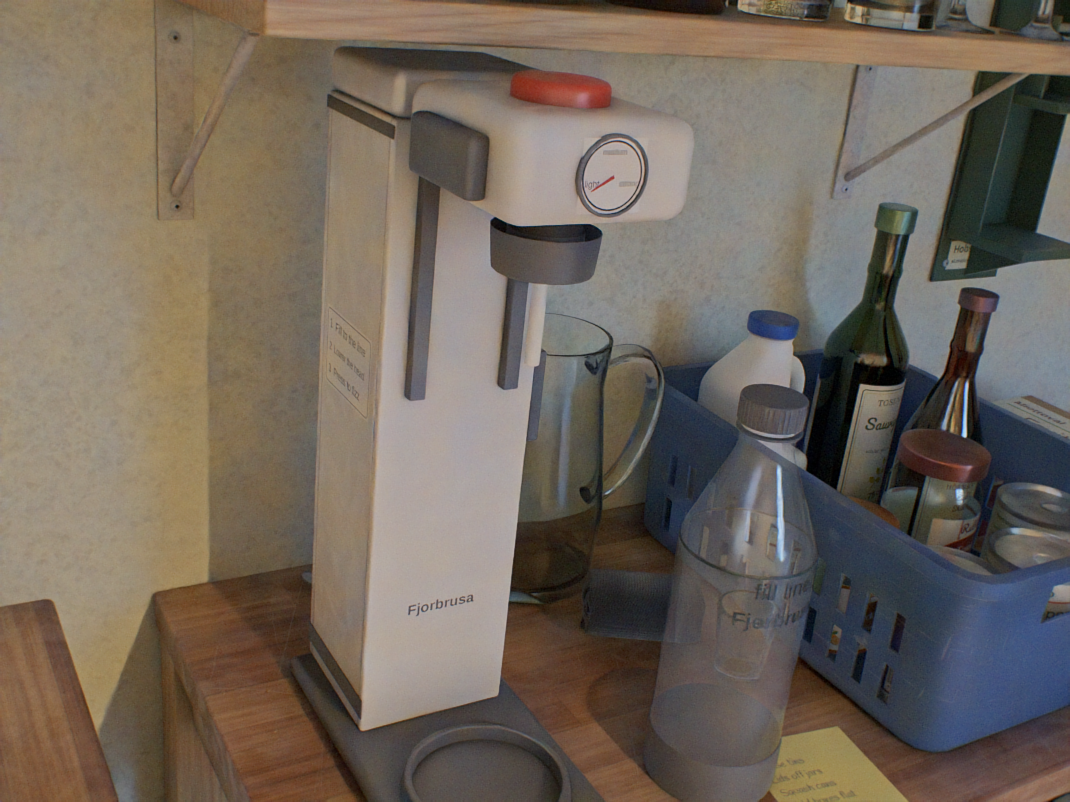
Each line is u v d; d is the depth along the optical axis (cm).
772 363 95.2
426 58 64.1
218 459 87.5
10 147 72.4
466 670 76.0
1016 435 99.3
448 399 67.3
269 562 93.1
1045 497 94.2
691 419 94.6
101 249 77.5
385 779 69.8
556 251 54.8
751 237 105.6
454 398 67.5
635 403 106.2
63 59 72.0
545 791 70.2
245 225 81.8
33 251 75.4
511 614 90.7
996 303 94.3
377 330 64.2
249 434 88.0
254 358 85.9
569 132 50.1
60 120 73.2
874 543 79.5
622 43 62.1
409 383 64.8
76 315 78.3
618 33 61.7
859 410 103.4
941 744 78.6
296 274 85.1
